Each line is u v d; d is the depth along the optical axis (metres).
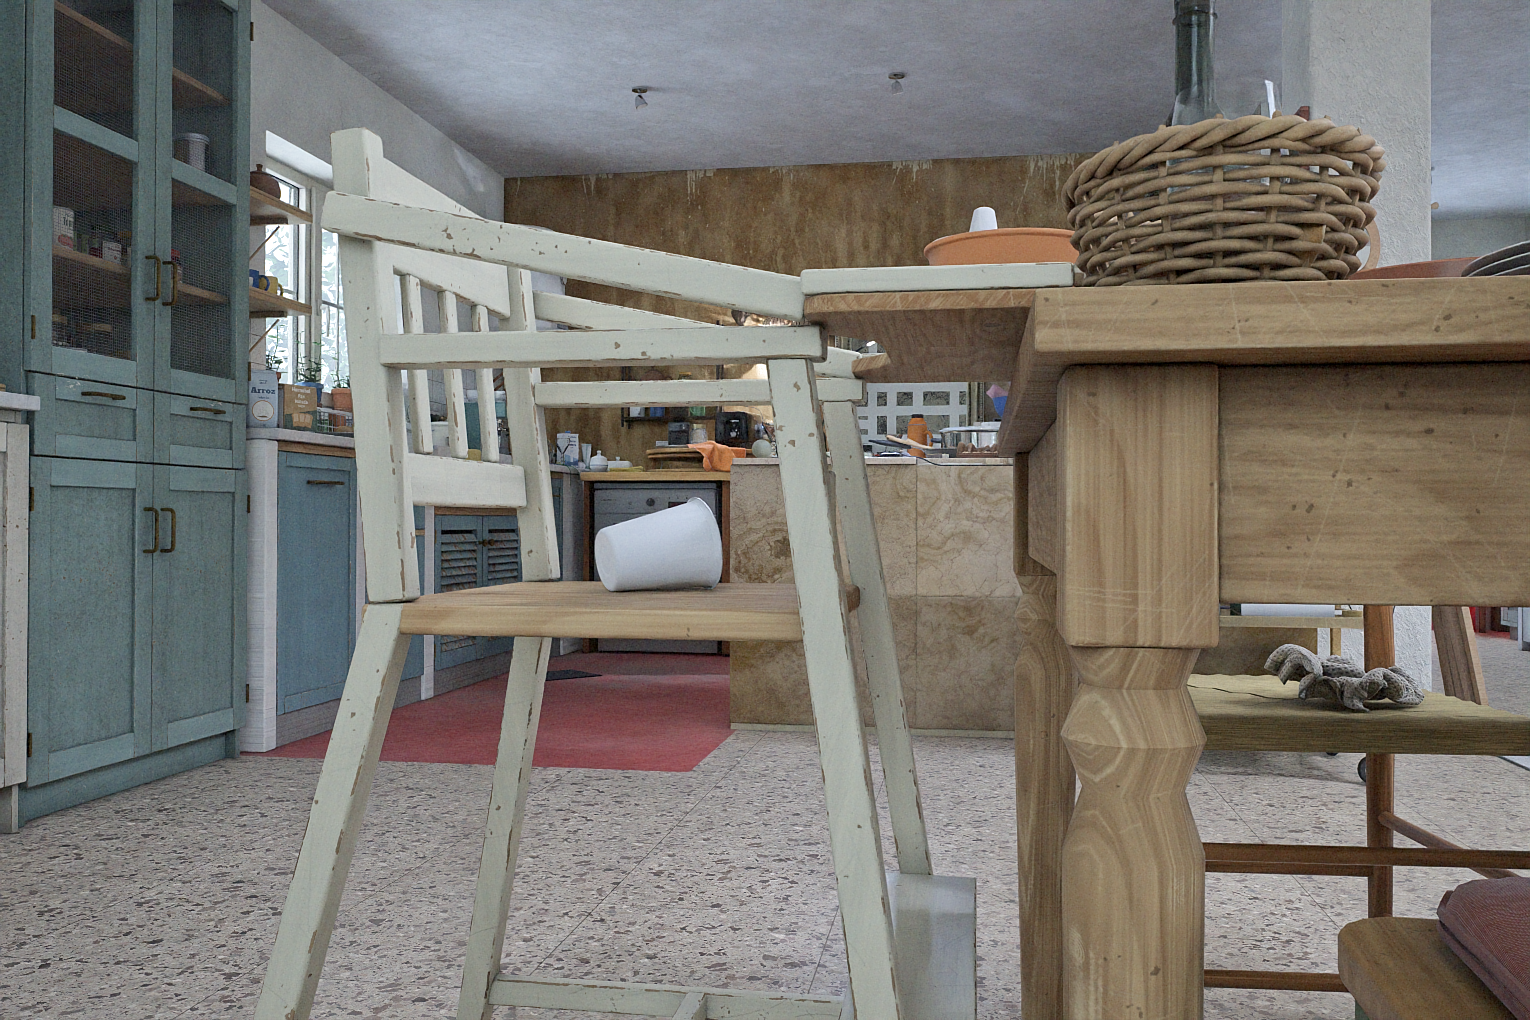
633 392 1.174
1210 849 1.280
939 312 0.792
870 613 1.159
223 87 3.405
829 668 0.806
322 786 0.868
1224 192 0.545
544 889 2.195
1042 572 1.308
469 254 0.855
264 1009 0.849
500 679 5.063
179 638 3.123
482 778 3.132
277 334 4.696
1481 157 6.353
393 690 0.891
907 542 3.792
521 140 6.118
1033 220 6.326
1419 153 3.879
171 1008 1.658
